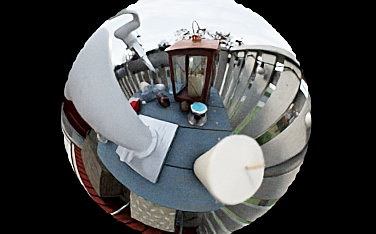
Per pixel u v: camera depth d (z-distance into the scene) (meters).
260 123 0.181
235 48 0.265
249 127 0.253
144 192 0.088
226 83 0.585
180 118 0.270
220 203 0.066
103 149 0.142
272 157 0.078
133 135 0.109
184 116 0.277
